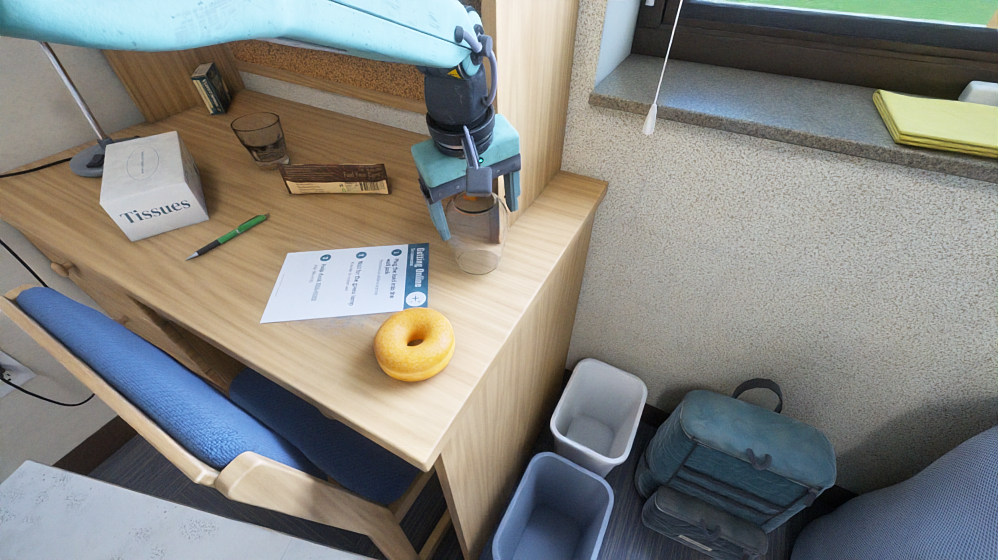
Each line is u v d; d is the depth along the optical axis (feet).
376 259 1.993
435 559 3.209
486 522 2.954
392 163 2.680
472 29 1.032
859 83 2.219
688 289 2.771
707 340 2.977
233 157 2.737
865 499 2.672
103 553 1.119
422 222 2.217
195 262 1.984
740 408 2.631
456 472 1.810
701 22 2.394
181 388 1.328
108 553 1.119
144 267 1.958
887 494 2.469
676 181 2.335
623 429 3.559
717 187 2.246
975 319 2.054
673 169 2.299
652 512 3.064
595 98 2.158
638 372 3.587
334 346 1.626
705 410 2.639
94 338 1.432
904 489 2.337
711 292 2.699
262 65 3.316
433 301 1.800
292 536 1.150
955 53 2.000
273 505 1.306
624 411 3.679
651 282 2.884
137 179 2.077
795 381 2.835
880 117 1.923
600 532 2.597
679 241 2.572
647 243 2.693
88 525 1.168
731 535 2.808
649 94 2.129
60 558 1.111
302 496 1.425
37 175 2.569
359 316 1.738
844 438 2.951
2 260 2.750
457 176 1.417
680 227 2.506
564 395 3.288
